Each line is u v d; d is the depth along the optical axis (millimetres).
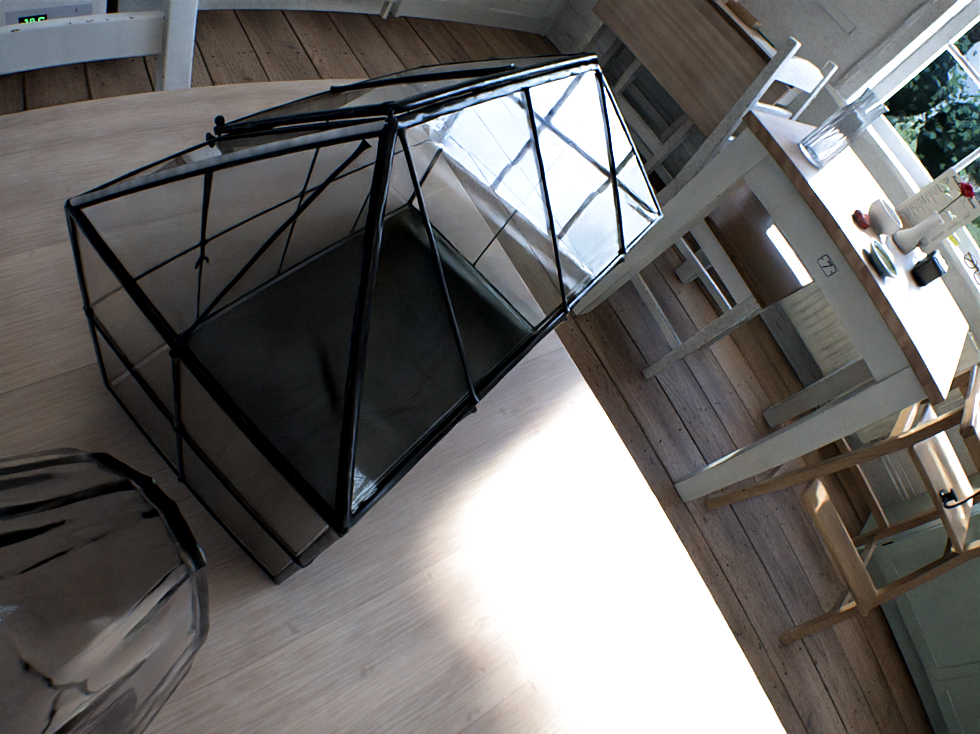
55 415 236
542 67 181
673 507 1431
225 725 212
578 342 1540
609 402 1491
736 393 1809
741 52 1549
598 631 324
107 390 255
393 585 282
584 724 290
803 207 1002
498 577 312
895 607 1666
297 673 239
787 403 1730
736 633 1338
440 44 1971
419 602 284
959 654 1446
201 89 371
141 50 453
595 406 407
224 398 145
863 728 1404
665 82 1794
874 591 1202
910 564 1562
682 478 1466
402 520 302
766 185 1049
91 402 248
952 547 1100
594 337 1581
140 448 251
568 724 286
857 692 1462
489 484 337
